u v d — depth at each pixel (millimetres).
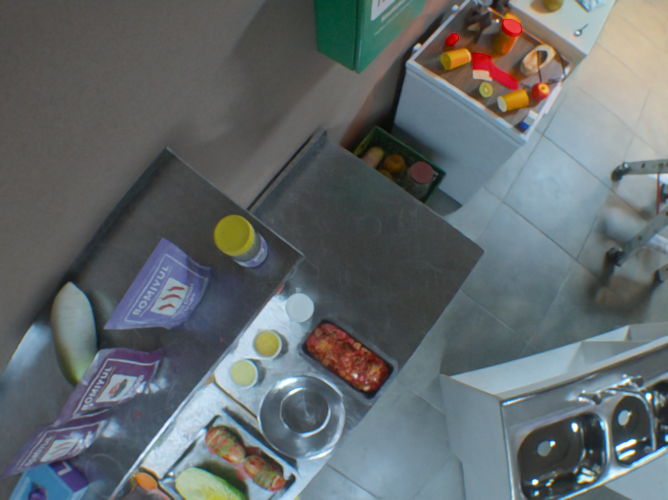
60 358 597
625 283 2131
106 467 627
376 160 1858
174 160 762
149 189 749
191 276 617
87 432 579
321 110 1293
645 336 1773
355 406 1199
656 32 2615
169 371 671
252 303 699
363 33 815
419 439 1964
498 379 1876
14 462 436
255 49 768
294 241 1318
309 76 1056
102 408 654
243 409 1185
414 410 2001
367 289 1281
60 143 499
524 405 1181
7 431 634
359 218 1333
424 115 1736
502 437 1199
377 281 1286
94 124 538
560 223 2220
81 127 518
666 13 2688
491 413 1294
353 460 1944
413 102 1705
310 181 1364
